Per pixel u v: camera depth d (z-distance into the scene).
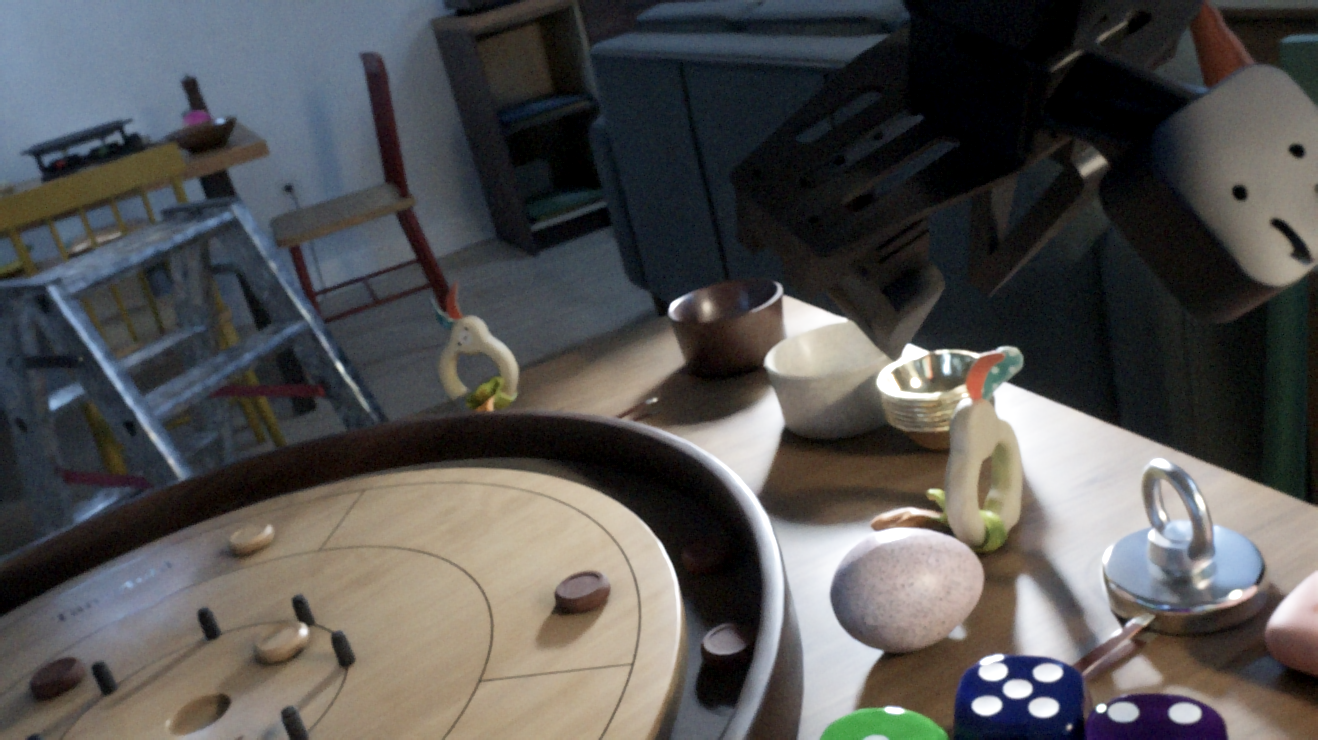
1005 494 0.696
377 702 0.652
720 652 0.629
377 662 0.689
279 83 4.417
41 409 2.172
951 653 0.613
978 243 0.448
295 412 3.509
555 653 0.652
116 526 0.955
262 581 0.817
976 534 0.663
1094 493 0.713
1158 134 0.288
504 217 4.609
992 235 0.442
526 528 0.791
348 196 3.832
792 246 0.341
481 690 0.638
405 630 0.713
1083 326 1.637
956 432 0.657
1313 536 0.626
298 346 2.358
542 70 4.731
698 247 2.745
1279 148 0.291
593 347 1.151
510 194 4.402
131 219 4.165
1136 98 0.308
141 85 4.249
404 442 0.971
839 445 0.845
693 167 2.618
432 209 4.733
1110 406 1.658
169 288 4.442
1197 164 0.287
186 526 0.978
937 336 1.966
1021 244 0.429
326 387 2.360
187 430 3.603
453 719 0.621
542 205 4.533
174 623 0.794
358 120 4.550
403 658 0.686
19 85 4.109
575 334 3.522
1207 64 1.688
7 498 3.454
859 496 0.775
